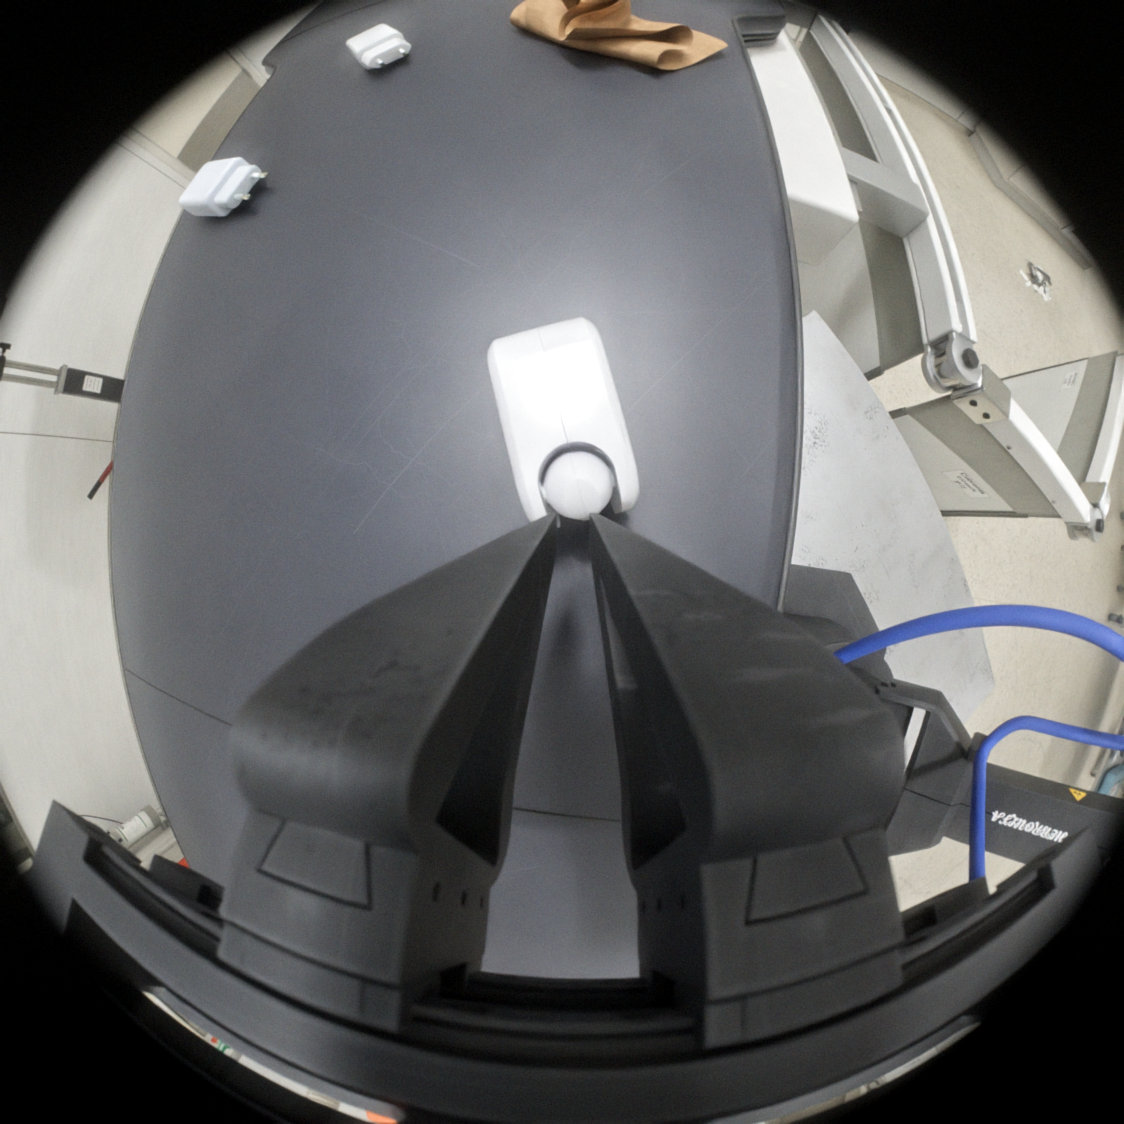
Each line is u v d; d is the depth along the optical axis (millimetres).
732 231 137
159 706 196
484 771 61
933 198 169
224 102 661
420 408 158
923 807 130
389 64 125
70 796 755
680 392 150
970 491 366
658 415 151
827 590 280
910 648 287
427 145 139
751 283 141
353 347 157
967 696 286
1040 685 948
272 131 137
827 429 273
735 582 158
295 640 176
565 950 191
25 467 618
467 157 139
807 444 276
